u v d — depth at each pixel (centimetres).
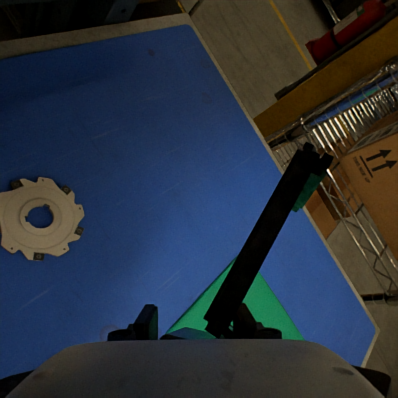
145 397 7.2
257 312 51.2
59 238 38.0
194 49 61.3
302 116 144.5
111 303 39.8
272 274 56.0
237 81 214.7
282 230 60.6
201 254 49.1
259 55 237.6
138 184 46.5
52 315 35.9
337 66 141.5
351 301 66.0
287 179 18.7
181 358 9.5
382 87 55.3
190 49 60.7
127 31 53.8
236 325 17.4
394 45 125.2
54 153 41.1
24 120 40.2
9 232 35.4
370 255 244.0
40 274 36.4
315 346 11.1
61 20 56.2
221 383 7.8
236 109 63.1
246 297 50.8
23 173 38.4
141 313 17.0
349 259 227.7
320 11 317.8
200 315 45.6
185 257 47.4
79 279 38.5
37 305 35.4
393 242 71.8
